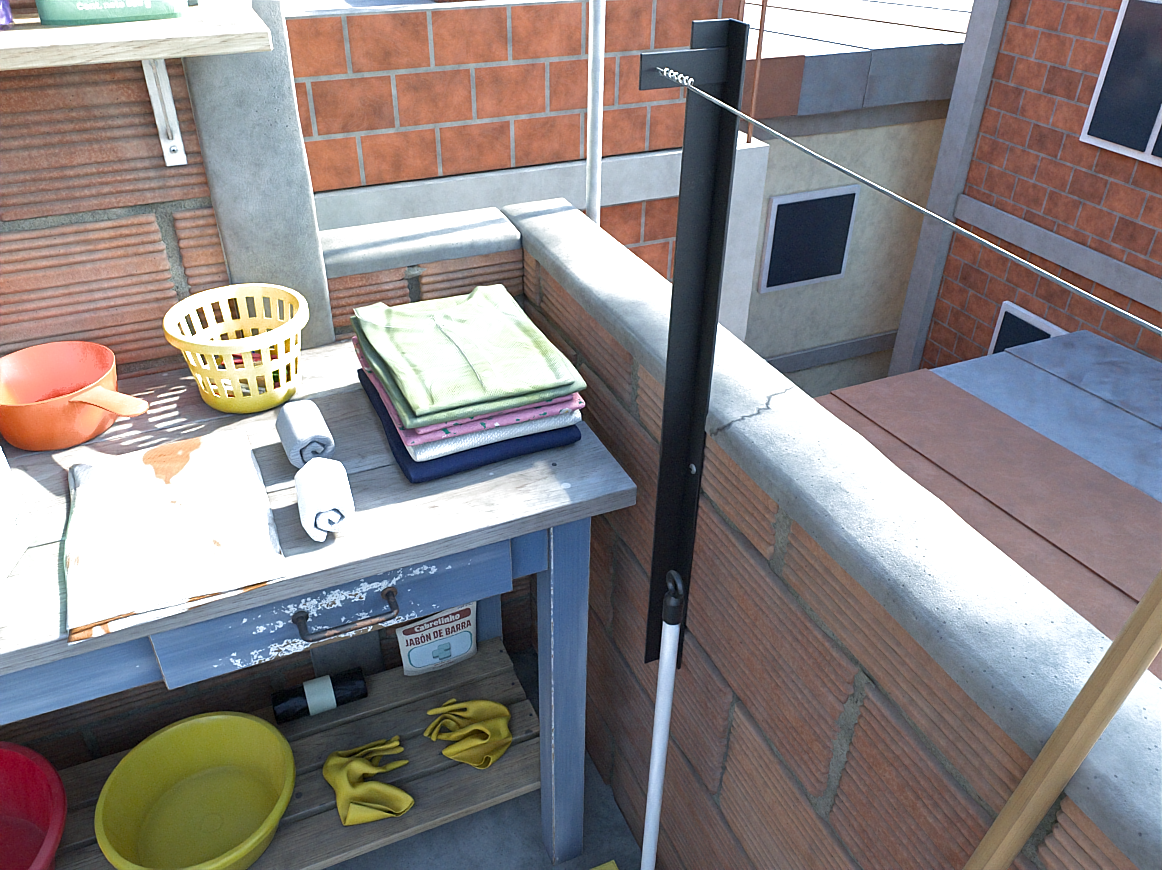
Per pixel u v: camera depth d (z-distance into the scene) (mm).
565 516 1041
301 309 1172
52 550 958
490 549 1060
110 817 1308
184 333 1187
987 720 675
